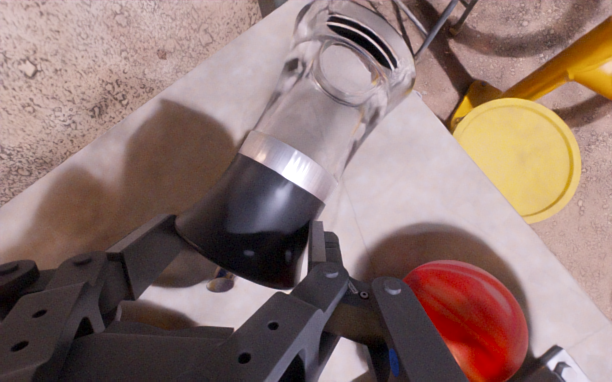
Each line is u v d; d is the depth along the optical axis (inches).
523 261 6.42
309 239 4.08
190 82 7.24
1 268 2.99
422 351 2.23
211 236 4.02
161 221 4.50
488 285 4.56
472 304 4.32
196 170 6.98
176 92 7.22
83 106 23.70
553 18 40.67
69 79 21.98
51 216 7.00
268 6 7.90
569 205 37.74
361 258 6.58
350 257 6.59
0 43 18.81
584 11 40.59
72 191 7.05
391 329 2.44
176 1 22.86
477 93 38.69
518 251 6.45
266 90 7.13
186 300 6.64
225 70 7.23
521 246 6.46
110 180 7.04
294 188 4.35
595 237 37.15
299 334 2.13
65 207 7.01
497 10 41.13
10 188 26.18
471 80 40.16
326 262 3.43
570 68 25.06
